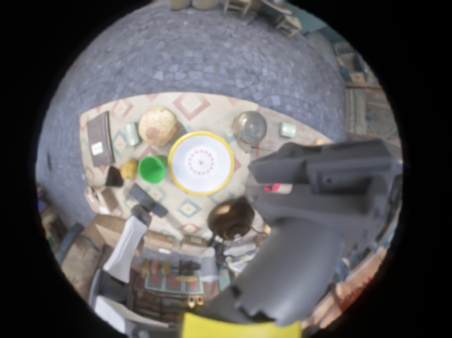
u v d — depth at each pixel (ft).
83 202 3.253
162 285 4.838
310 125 4.001
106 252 4.138
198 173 1.300
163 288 4.631
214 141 1.086
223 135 1.195
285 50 2.263
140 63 1.891
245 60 2.563
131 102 0.821
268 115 1.177
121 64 1.579
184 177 1.221
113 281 0.262
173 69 2.378
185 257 6.271
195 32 1.684
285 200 0.173
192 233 1.722
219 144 1.102
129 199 1.275
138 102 0.848
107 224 1.087
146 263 5.407
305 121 3.883
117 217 1.322
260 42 2.123
